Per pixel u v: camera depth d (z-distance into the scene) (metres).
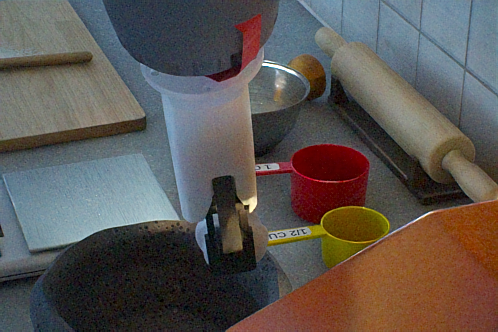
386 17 1.541
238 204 0.797
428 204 1.304
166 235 1.031
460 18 1.361
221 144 0.738
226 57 0.691
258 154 1.382
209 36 0.673
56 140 1.410
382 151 1.382
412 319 0.508
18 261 1.155
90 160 1.380
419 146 1.294
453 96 1.403
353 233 1.230
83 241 1.004
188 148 0.737
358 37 1.633
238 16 0.671
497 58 1.297
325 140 1.429
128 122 1.434
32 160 1.378
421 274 0.526
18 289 1.158
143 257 1.035
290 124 1.363
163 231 1.030
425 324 0.503
